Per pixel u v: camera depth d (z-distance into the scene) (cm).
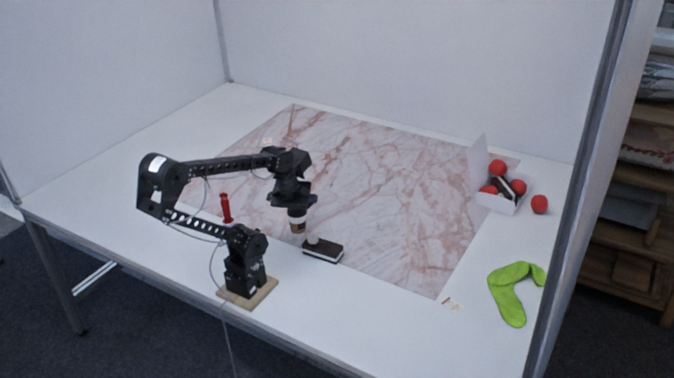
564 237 87.6
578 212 84.0
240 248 150.2
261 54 262.8
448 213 186.8
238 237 146.8
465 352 140.0
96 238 182.2
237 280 152.8
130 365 226.7
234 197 198.4
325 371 221.3
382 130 235.3
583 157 79.6
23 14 185.8
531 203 184.5
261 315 152.4
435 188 199.0
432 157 216.3
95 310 252.4
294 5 238.6
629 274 241.9
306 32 242.6
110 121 227.9
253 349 231.4
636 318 238.5
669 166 208.7
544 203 182.1
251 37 260.6
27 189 204.3
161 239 180.7
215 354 229.9
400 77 229.2
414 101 231.6
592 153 78.2
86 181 210.6
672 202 246.1
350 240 176.9
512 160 212.7
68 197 202.2
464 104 220.2
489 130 220.2
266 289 158.2
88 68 212.5
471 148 184.6
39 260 281.9
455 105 222.5
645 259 249.3
